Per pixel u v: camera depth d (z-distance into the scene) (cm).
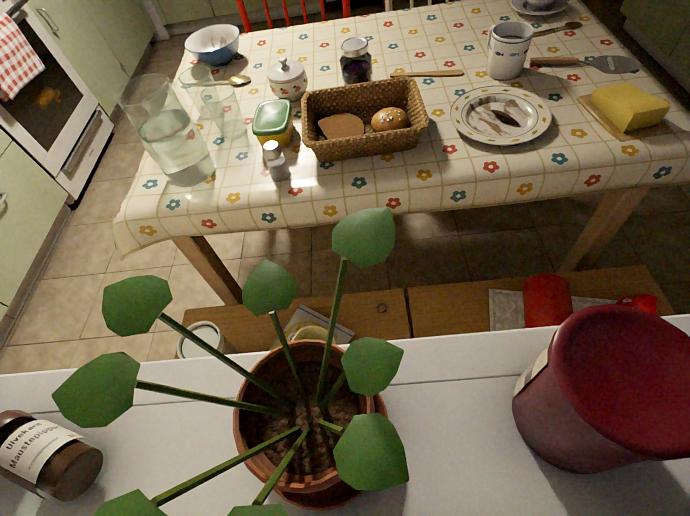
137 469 30.9
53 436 29.5
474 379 31.8
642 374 20.5
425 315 85.1
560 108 75.7
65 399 16.3
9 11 150.9
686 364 20.5
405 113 75.3
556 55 86.4
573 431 21.8
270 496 28.7
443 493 27.5
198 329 70.8
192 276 155.1
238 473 29.9
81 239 175.3
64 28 187.6
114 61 224.0
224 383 34.2
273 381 26.5
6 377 37.2
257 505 14.4
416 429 30.2
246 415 25.1
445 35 97.5
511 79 83.2
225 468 17.0
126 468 31.1
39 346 144.7
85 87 196.6
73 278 162.2
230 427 32.0
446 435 29.6
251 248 159.9
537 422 25.4
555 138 70.7
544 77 82.2
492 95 78.5
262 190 71.5
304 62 98.2
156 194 74.4
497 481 27.5
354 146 70.8
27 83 152.7
